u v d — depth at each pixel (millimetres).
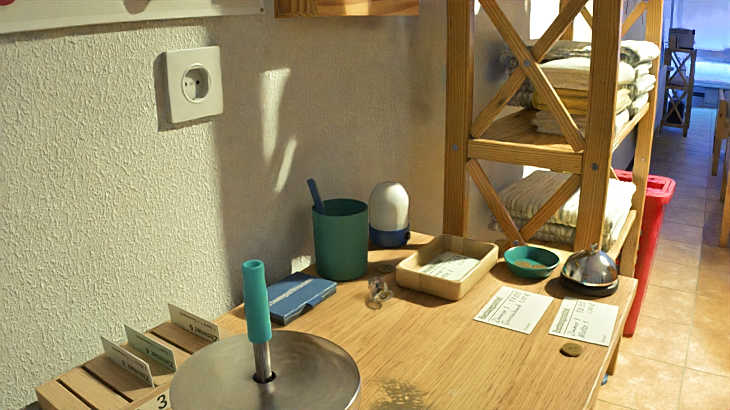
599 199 906
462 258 852
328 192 906
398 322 695
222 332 606
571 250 1335
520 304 726
